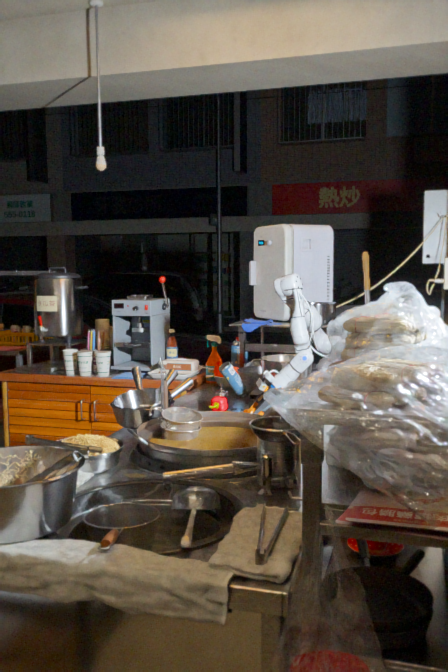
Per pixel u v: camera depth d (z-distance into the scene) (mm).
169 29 3789
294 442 1902
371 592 1564
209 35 3727
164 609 1359
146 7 3814
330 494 1396
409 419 1235
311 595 1338
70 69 3989
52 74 4026
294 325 2728
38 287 3982
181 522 1907
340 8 3513
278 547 1460
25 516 1508
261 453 1921
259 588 1318
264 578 1348
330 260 3815
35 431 3817
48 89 4245
